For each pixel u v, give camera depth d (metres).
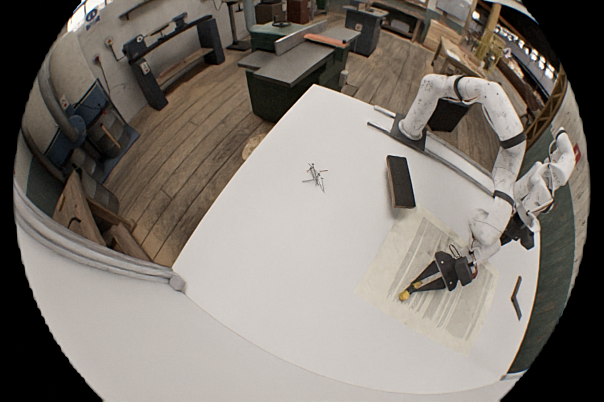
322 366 0.424
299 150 0.766
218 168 1.739
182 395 0.116
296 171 0.722
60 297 0.066
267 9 2.750
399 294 0.526
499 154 0.336
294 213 0.649
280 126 0.825
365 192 0.690
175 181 1.668
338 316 0.501
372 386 0.377
